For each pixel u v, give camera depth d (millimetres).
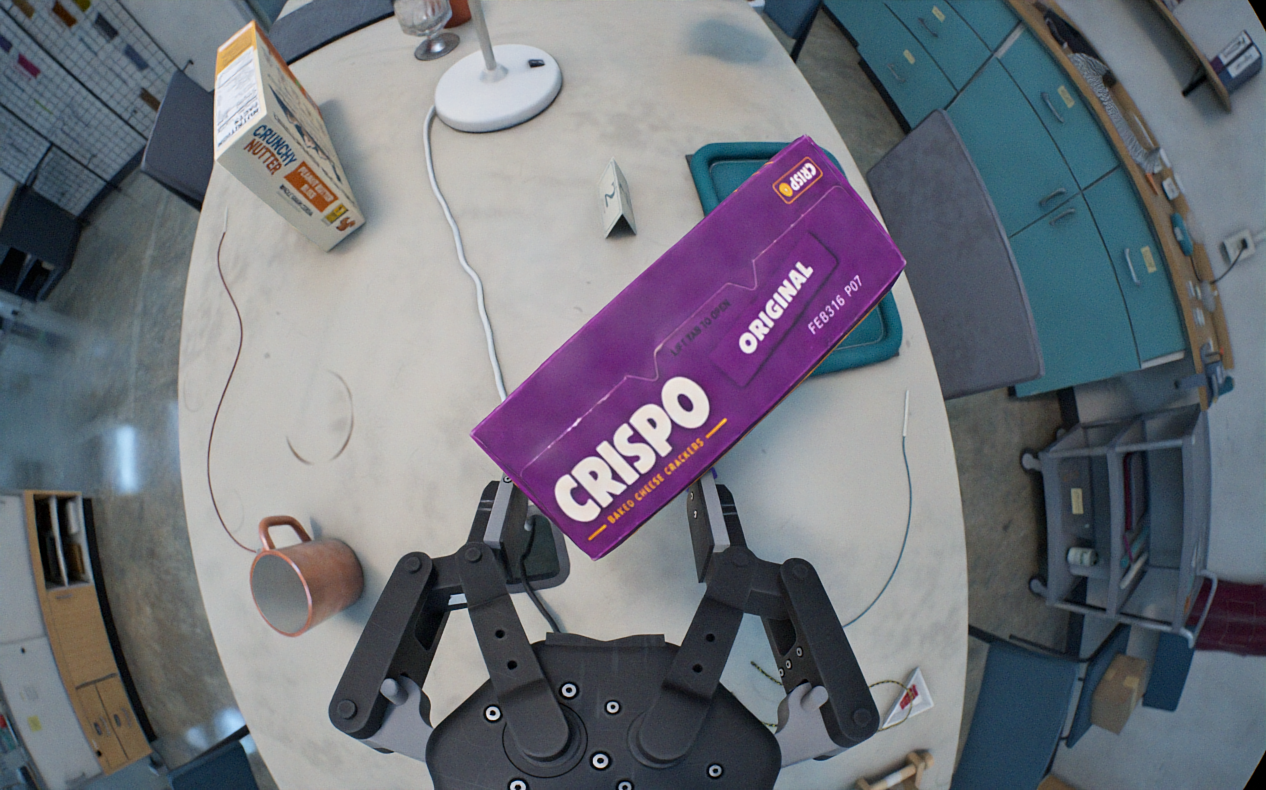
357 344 397
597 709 78
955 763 901
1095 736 548
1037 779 220
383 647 85
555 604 360
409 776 317
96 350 1144
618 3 492
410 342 398
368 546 364
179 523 1035
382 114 450
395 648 86
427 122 434
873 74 1348
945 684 337
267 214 426
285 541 361
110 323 1169
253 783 365
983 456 1119
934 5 787
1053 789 602
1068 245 711
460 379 392
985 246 376
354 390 389
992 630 1008
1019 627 1003
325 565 306
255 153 243
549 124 443
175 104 438
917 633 351
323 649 342
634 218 421
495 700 79
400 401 388
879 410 392
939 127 391
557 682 84
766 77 466
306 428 382
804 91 464
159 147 407
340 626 348
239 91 230
